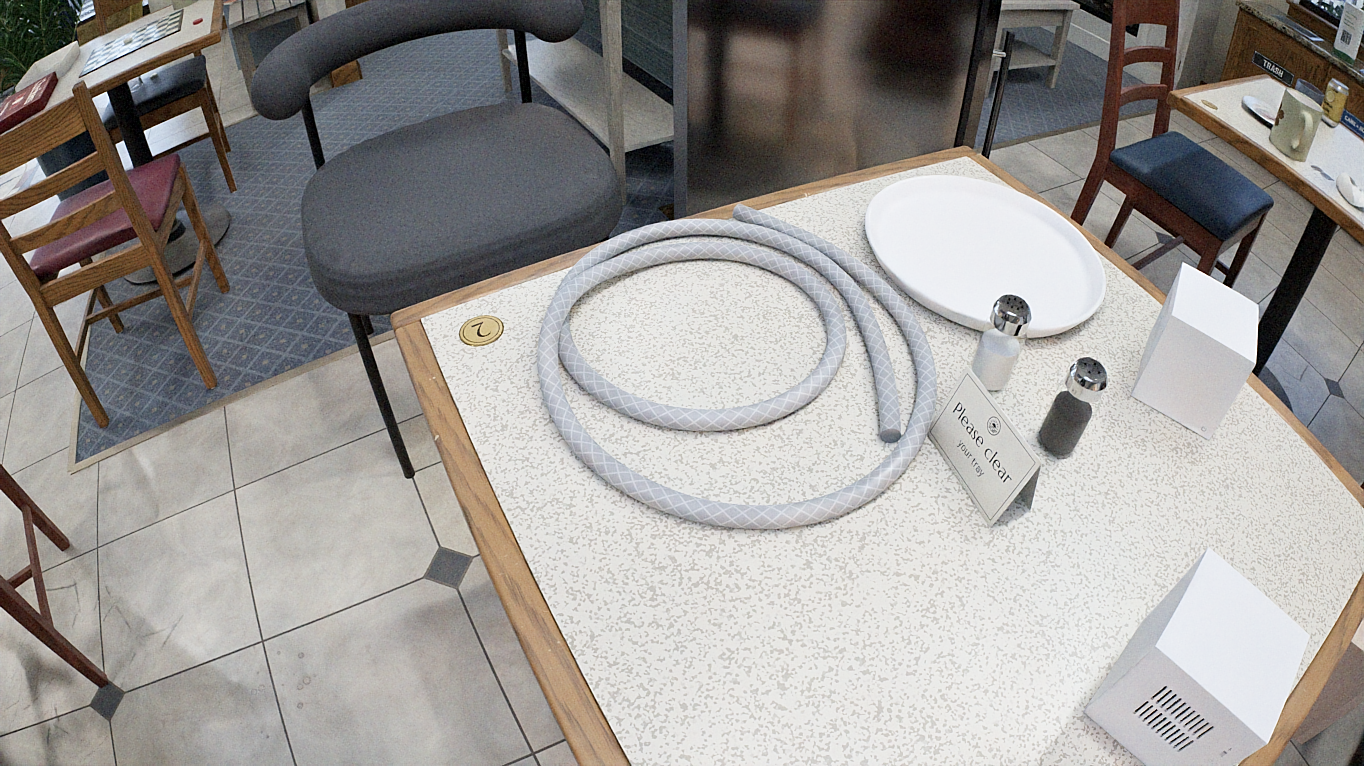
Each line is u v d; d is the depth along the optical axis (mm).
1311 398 1604
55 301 1360
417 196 1235
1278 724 374
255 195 2354
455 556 1373
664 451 577
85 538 1362
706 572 504
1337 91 1163
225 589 1302
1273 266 2056
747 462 568
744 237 757
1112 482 542
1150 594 468
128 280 2025
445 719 1149
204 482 1486
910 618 473
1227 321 531
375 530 1412
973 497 535
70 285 1359
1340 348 1757
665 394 618
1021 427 586
